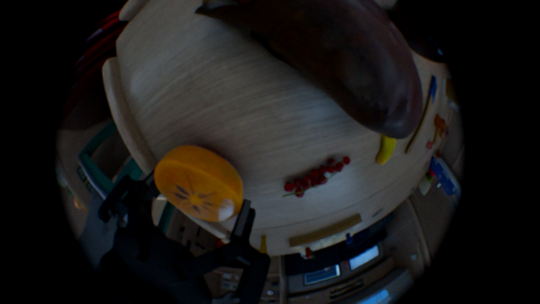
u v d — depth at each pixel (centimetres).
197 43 5.7
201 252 135.2
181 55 6.1
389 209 27.3
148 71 6.1
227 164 8.9
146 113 8.3
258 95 8.1
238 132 9.7
